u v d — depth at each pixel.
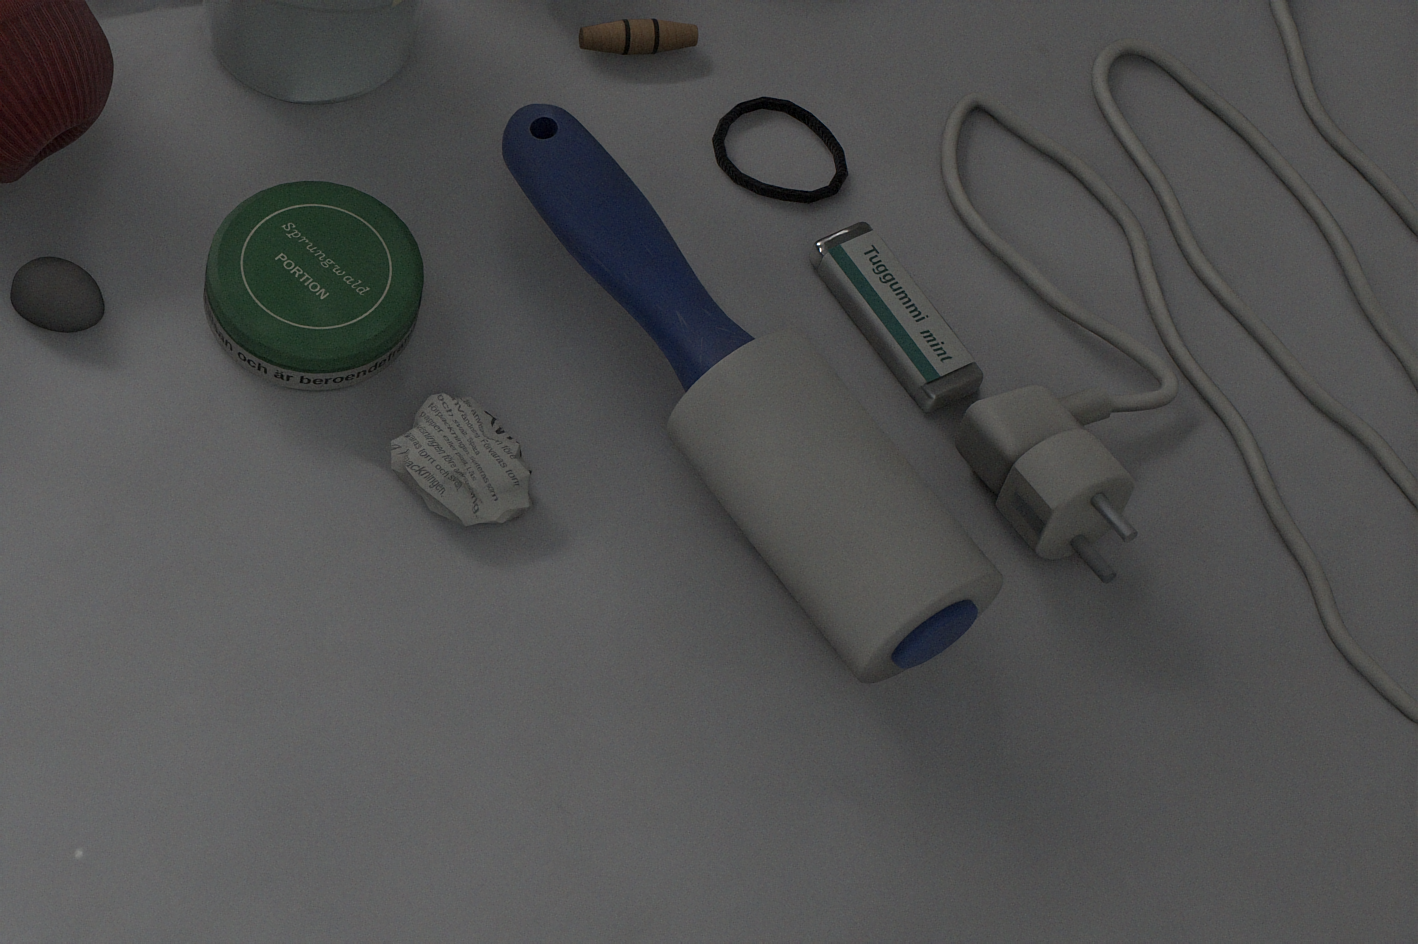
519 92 0.987
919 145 0.980
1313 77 0.997
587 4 1.006
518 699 0.877
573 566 0.900
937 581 0.841
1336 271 0.958
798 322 0.945
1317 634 0.893
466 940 0.840
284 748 0.868
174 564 0.897
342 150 0.974
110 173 0.968
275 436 0.920
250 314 0.917
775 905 0.847
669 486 0.914
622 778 0.865
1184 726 0.877
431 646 0.885
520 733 0.872
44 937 0.838
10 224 0.957
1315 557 0.900
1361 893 0.852
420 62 0.993
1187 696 0.882
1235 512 0.914
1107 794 0.866
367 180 0.969
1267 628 0.894
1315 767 0.872
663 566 0.900
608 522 0.907
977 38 1.002
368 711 0.874
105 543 0.900
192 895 0.845
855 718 0.876
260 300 0.919
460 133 0.979
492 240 0.958
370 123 0.980
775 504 0.866
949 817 0.861
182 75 0.988
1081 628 0.893
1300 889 0.853
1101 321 0.936
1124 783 0.868
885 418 0.928
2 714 0.872
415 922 0.842
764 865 0.853
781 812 0.861
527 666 0.883
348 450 0.918
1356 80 0.997
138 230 0.957
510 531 0.905
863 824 0.860
